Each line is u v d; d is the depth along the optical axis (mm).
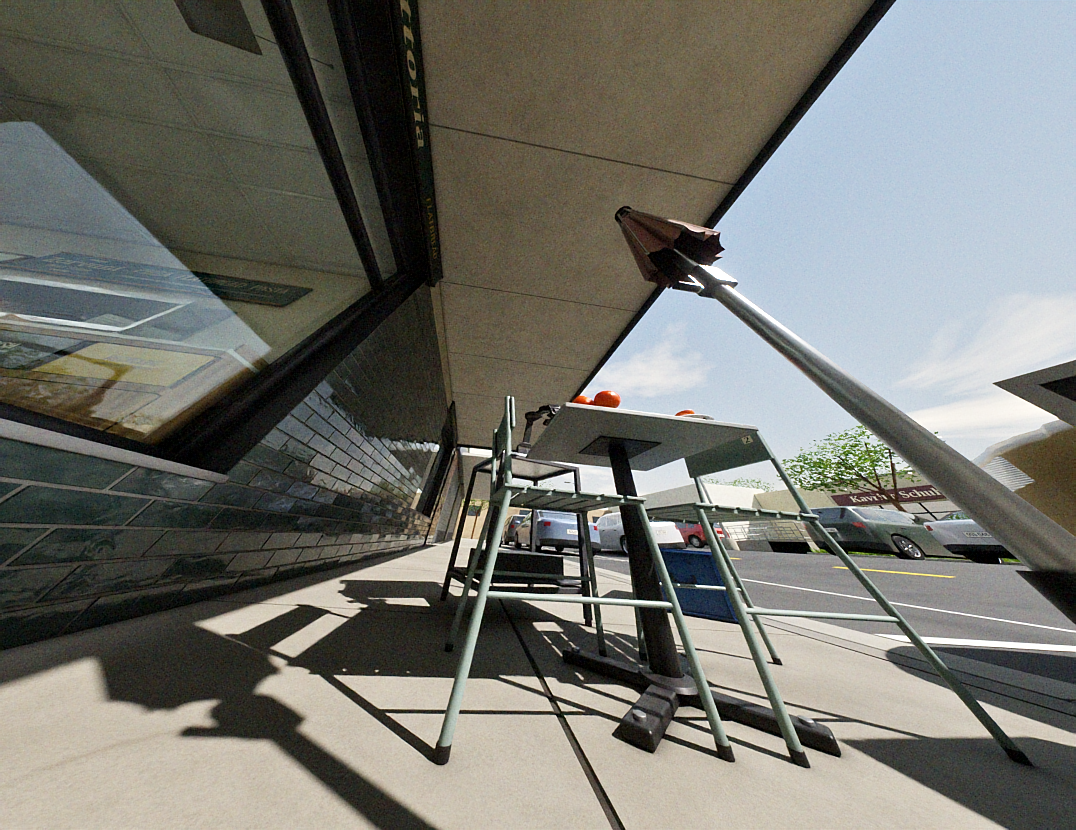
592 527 6778
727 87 1323
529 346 3196
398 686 468
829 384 362
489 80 1360
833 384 358
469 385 4130
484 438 6290
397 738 351
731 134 1469
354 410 1486
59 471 495
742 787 319
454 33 1240
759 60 1245
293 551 1229
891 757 392
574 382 3833
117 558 608
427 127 1521
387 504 2413
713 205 1773
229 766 292
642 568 652
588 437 880
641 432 810
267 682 449
